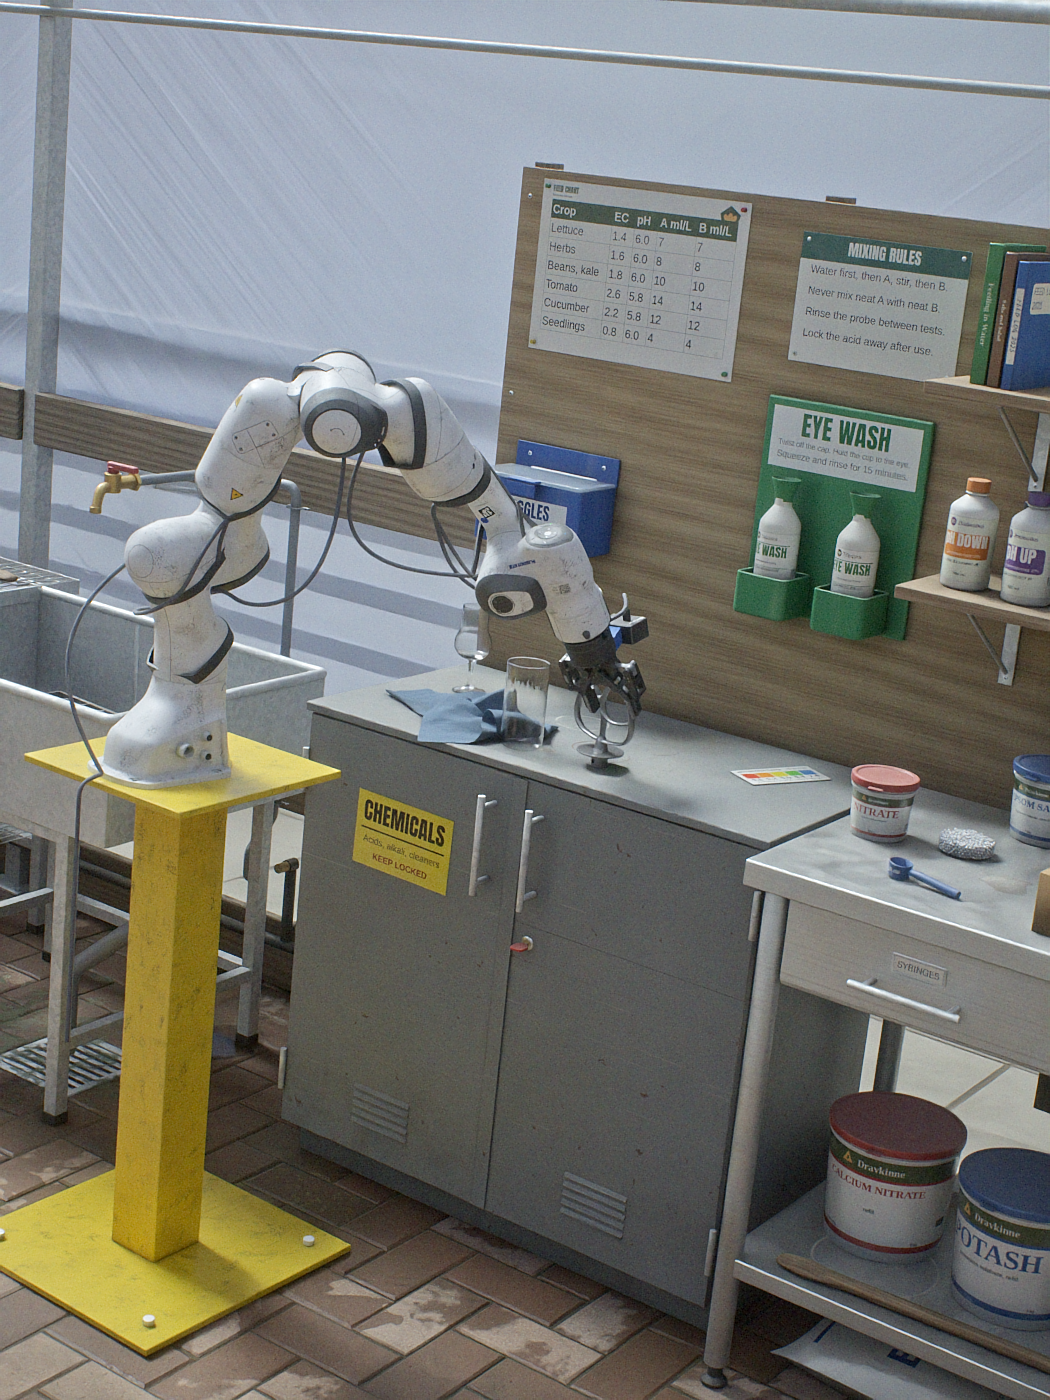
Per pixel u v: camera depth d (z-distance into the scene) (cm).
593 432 379.8
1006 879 310.6
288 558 423.3
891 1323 309.5
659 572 376.1
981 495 321.9
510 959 348.5
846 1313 312.7
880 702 354.9
